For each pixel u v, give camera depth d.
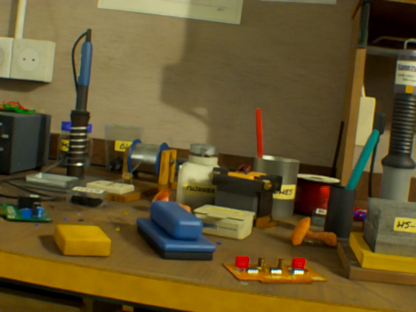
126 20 1.352
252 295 0.570
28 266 0.602
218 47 1.326
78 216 0.820
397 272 0.648
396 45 1.270
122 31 1.355
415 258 0.655
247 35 1.315
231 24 1.319
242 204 0.872
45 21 1.381
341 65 1.290
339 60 1.290
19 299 0.651
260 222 0.889
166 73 1.347
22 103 1.401
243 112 1.327
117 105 1.368
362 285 0.633
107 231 0.755
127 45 1.356
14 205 0.817
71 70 1.379
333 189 0.846
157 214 0.728
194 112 1.343
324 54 1.294
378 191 1.269
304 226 0.784
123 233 0.755
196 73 1.337
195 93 1.340
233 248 0.742
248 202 0.868
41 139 1.188
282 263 0.661
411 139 0.888
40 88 1.392
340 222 0.842
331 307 0.560
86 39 1.099
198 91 1.339
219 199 0.888
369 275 0.650
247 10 1.312
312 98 1.304
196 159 0.959
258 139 0.992
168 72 1.346
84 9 1.365
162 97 1.351
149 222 0.747
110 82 1.367
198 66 1.335
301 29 1.298
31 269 0.602
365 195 1.273
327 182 1.011
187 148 1.350
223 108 1.333
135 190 1.020
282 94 1.313
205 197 0.949
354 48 1.136
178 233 0.667
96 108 1.375
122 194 0.967
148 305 0.651
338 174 1.200
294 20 1.298
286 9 1.299
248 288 0.586
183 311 0.646
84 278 0.594
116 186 0.984
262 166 0.979
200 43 1.331
